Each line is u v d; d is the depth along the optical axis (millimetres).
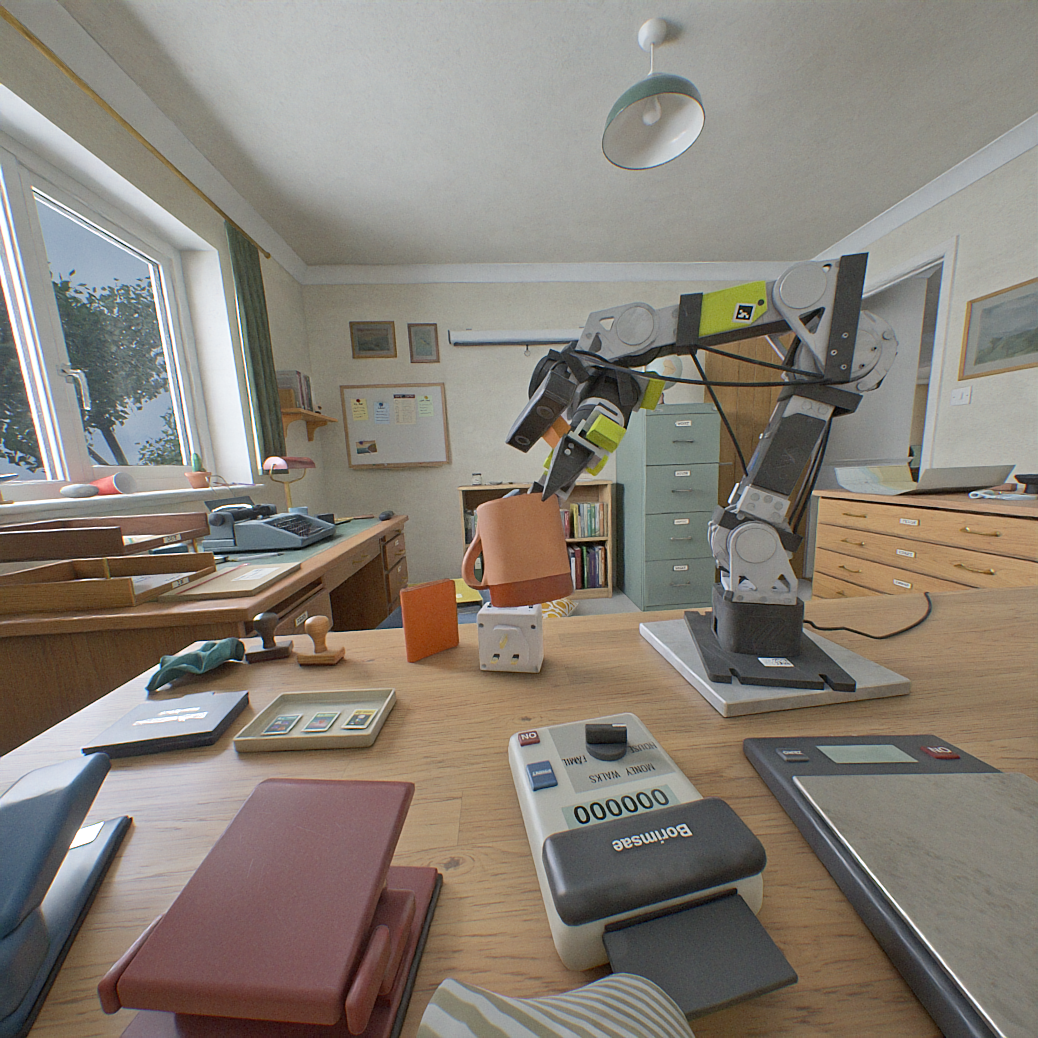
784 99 1573
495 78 1439
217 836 276
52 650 809
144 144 1414
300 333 2718
